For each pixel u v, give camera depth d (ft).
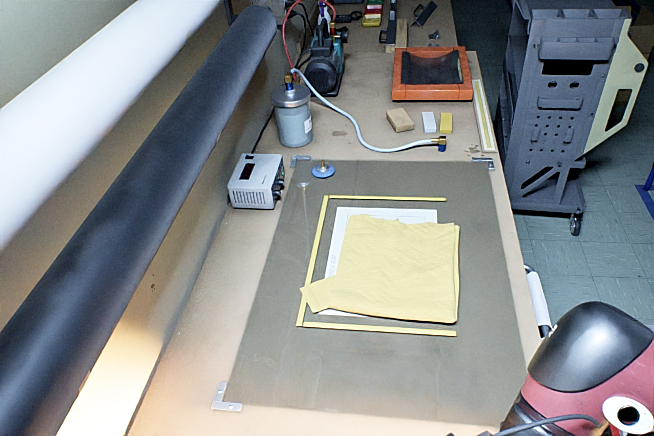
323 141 5.245
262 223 4.314
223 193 4.498
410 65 6.123
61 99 1.729
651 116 10.548
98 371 2.695
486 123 5.227
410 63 6.166
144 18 2.291
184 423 2.976
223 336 3.437
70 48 2.393
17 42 2.067
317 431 2.877
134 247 2.119
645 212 8.335
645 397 1.551
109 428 2.815
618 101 10.909
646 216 8.261
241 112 4.926
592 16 6.242
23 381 1.582
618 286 7.206
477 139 5.053
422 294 3.484
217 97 3.059
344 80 6.301
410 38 7.588
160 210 2.323
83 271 1.916
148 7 2.372
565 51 6.250
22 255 2.129
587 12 6.393
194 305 3.669
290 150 5.162
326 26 6.063
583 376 1.570
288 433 2.881
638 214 8.312
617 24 6.090
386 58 6.709
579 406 1.587
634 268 7.438
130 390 3.025
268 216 4.380
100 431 2.730
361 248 3.910
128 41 2.125
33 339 1.678
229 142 4.613
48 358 1.663
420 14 8.071
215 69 3.242
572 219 7.974
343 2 8.975
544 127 7.166
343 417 2.929
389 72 6.377
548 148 7.367
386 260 3.782
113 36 2.102
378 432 2.846
